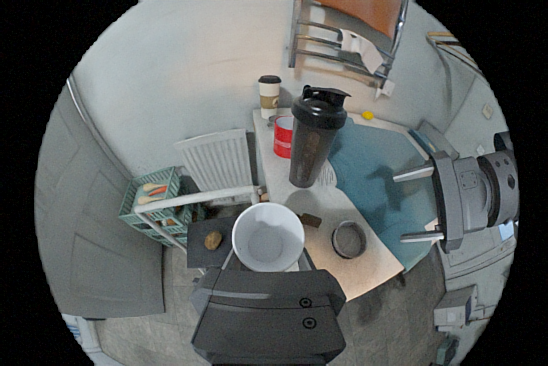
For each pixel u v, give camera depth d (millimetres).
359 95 550
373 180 369
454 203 73
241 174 844
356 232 290
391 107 601
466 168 59
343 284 234
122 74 184
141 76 250
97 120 249
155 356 437
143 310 502
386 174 390
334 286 84
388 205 327
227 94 480
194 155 632
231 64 369
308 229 291
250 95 510
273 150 403
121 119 344
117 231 513
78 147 195
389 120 694
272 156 393
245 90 484
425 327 573
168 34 163
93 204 338
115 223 504
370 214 310
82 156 234
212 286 80
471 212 54
